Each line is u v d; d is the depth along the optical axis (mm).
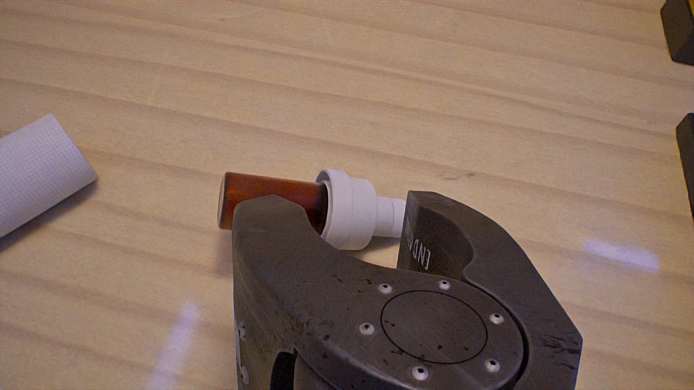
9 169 233
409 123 310
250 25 367
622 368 222
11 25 366
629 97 328
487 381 96
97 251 253
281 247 137
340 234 224
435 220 172
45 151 241
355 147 298
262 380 139
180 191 277
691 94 331
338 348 102
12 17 372
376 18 375
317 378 108
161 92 324
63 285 242
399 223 245
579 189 282
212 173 284
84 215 266
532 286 128
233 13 376
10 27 364
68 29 363
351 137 302
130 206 270
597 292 244
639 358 224
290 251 135
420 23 372
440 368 99
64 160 245
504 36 364
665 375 220
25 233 259
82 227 262
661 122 315
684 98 329
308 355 109
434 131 306
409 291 122
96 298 238
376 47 354
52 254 252
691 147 287
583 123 313
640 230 266
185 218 266
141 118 309
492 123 311
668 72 345
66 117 309
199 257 252
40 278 244
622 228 266
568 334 112
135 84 328
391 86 330
